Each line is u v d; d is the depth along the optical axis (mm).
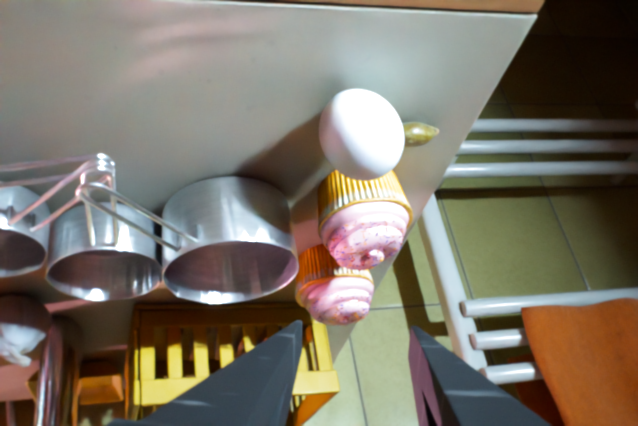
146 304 502
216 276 419
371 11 280
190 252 418
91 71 284
